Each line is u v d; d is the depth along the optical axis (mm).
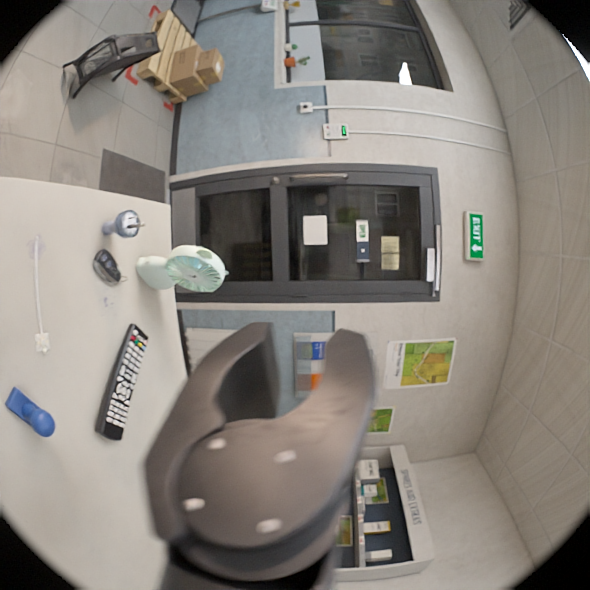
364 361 108
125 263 363
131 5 668
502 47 865
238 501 54
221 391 98
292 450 70
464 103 1377
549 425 949
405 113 1484
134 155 1337
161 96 1458
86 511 175
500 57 968
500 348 1666
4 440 101
